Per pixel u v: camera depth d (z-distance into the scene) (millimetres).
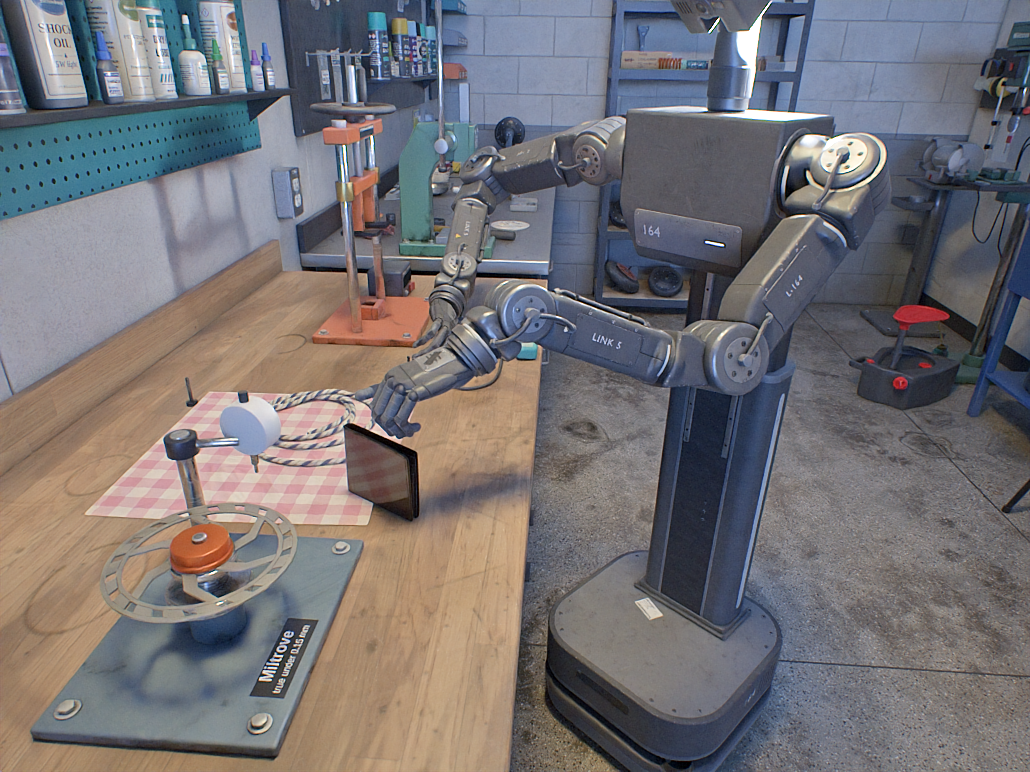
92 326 1069
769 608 1952
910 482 2559
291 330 1369
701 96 3997
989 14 3721
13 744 539
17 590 694
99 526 790
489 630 656
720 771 1499
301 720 563
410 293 1599
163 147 1198
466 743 547
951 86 3886
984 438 2874
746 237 1002
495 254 1936
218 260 1459
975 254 3879
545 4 3845
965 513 2386
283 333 1354
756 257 918
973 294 3881
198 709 557
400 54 2602
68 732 537
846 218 873
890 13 3751
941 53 3818
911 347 3345
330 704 578
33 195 907
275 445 960
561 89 4032
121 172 1087
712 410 1357
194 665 597
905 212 4203
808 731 1593
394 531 791
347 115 1177
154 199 1218
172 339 1260
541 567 2095
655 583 1622
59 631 646
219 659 604
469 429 1013
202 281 1388
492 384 1155
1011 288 2794
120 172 1084
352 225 1232
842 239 890
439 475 899
